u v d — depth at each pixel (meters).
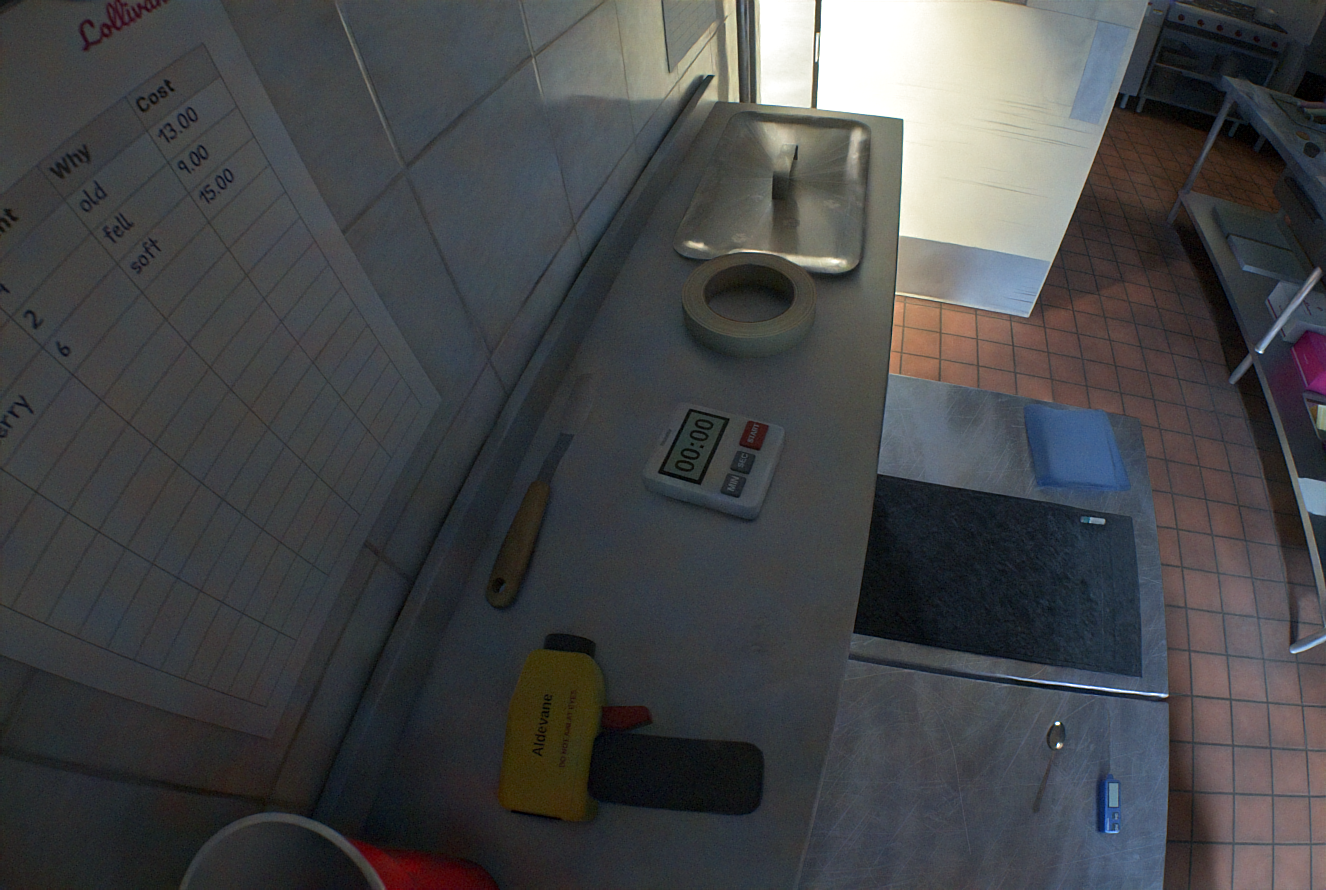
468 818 0.310
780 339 0.487
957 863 0.674
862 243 0.579
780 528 0.410
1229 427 2.048
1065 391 2.213
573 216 0.487
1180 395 2.159
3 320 0.121
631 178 0.589
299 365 0.247
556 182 0.446
